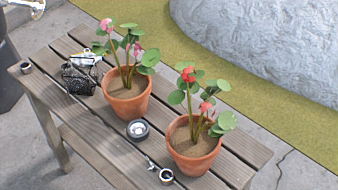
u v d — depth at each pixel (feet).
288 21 6.229
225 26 6.679
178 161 3.038
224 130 2.760
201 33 6.960
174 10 7.464
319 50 5.988
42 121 4.611
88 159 4.803
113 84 3.586
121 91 3.528
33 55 4.320
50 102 3.879
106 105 3.818
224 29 6.682
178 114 3.753
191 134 3.108
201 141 3.149
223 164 3.343
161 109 3.752
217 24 6.765
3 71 5.966
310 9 6.183
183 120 3.240
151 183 3.265
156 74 4.045
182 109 3.740
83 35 4.488
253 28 6.426
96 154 4.842
